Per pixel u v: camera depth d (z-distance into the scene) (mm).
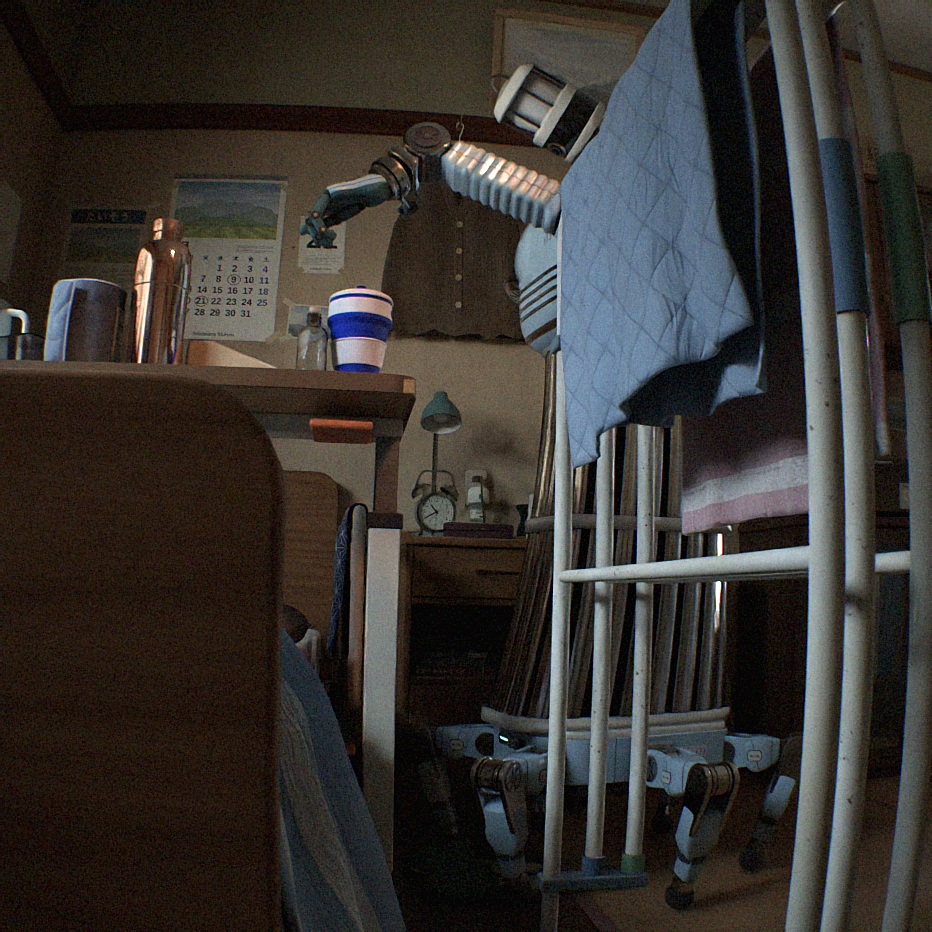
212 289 2488
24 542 406
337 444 2481
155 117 2513
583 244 857
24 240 2297
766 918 1213
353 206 1232
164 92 2549
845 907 439
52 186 2468
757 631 2391
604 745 964
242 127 2545
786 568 460
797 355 628
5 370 416
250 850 401
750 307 543
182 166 2526
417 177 1238
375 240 2569
